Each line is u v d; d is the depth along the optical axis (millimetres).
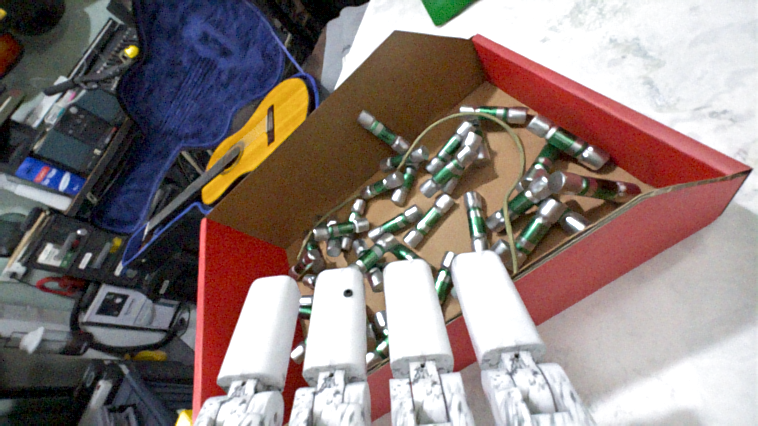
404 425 53
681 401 144
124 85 923
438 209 250
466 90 293
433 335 67
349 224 286
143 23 843
